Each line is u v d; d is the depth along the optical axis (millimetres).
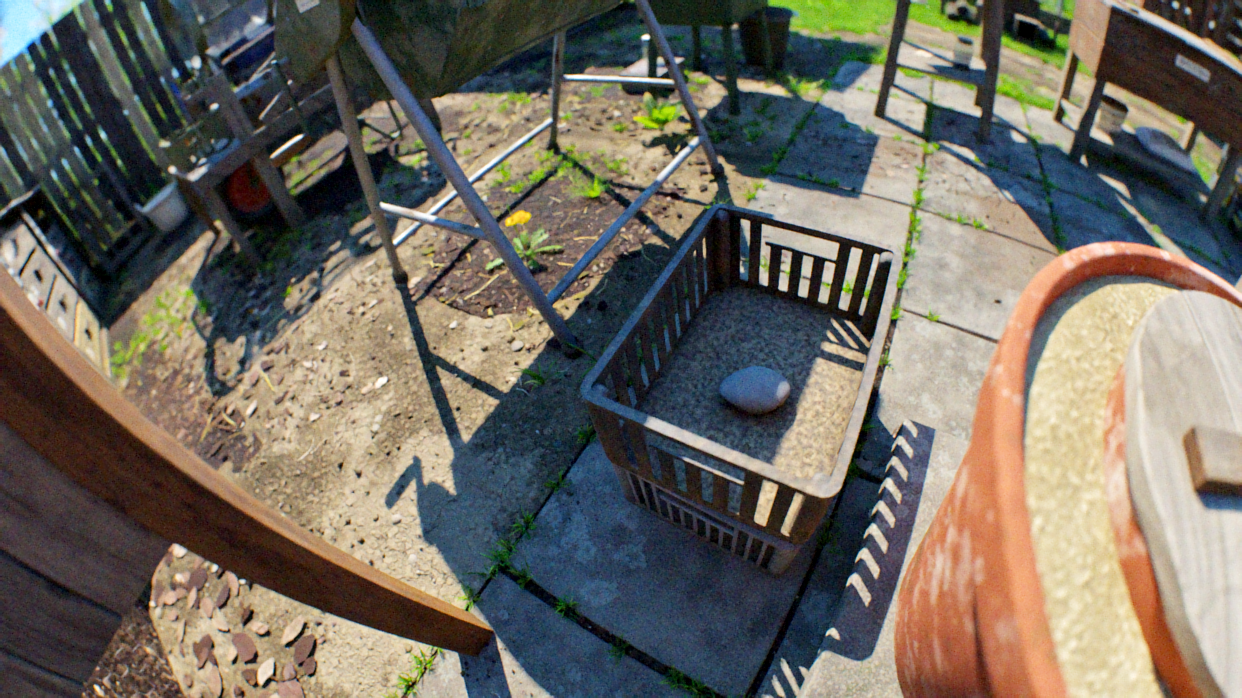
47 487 146
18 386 122
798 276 749
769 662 589
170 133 2456
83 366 179
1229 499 111
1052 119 1485
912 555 498
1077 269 270
